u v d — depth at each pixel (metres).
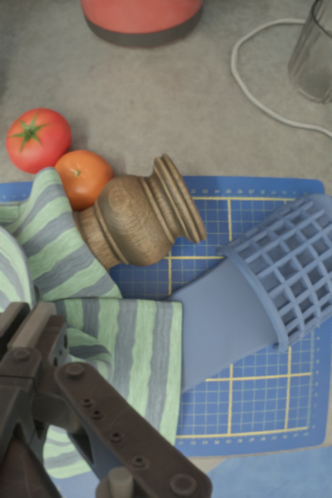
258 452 0.274
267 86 0.326
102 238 0.251
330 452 1.036
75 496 1.054
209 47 0.335
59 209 0.246
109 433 0.076
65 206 0.249
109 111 0.328
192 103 0.326
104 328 0.262
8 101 0.337
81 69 0.338
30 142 0.281
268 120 0.320
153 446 0.072
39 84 0.338
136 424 0.079
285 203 0.305
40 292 0.229
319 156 0.313
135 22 0.292
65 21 0.350
